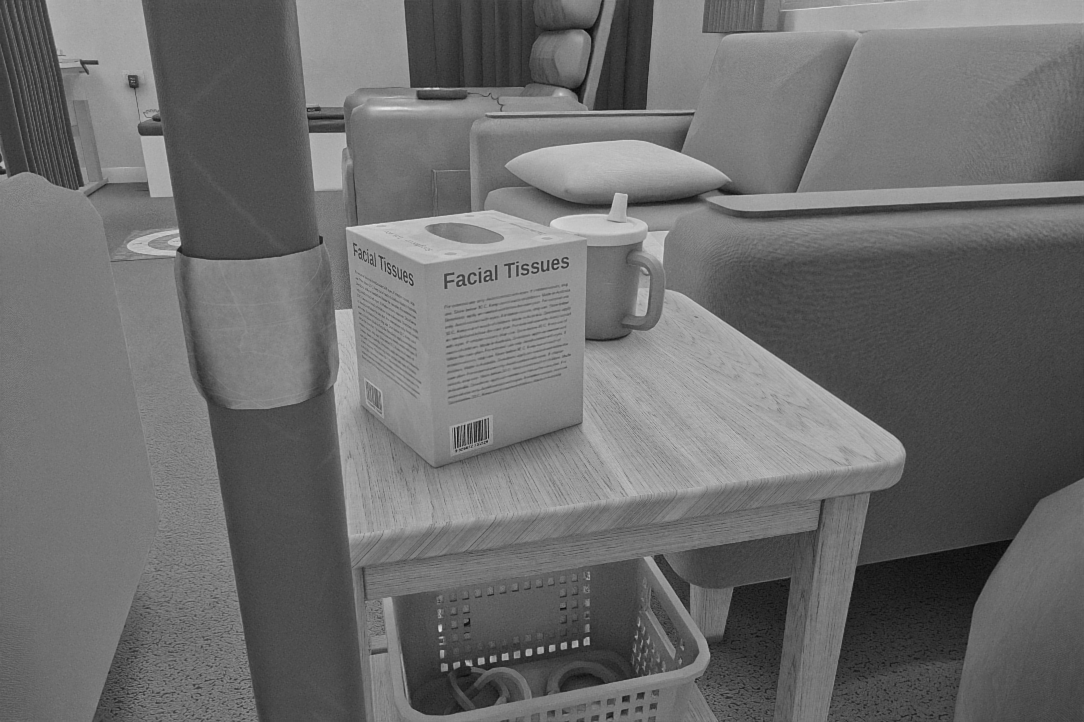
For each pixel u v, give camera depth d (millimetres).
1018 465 1085
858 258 903
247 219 140
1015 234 956
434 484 460
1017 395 1039
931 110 1358
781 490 471
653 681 636
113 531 917
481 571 467
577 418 532
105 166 4898
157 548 1338
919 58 1425
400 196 2455
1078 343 1035
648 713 660
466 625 803
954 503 1079
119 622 908
